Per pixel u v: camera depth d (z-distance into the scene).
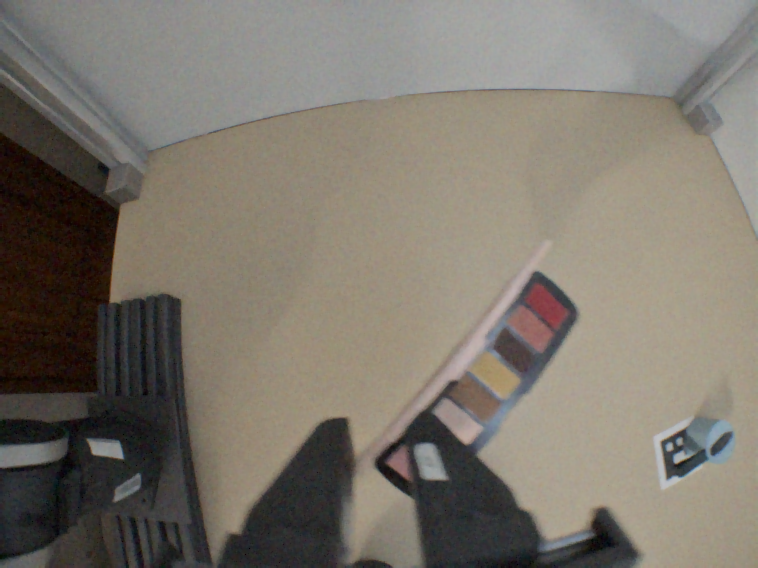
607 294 0.328
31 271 0.820
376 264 0.344
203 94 0.335
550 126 0.389
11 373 0.690
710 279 0.328
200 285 0.342
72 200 1.030
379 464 0.155
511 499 0.094
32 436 0.144
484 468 0.111
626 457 0.279
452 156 0.377
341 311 0.332
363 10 0.275
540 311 0.175
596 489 0.272
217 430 0.300
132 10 0.210
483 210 0.357
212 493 0.281
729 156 0.364
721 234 0.345
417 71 0.366
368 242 0.350
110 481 0.194
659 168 0.373
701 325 0.313
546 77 0.385
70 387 0.902
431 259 0.344
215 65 0.301
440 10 0.283
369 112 0.398
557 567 0.066
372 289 0.337
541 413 0.298
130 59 0.257
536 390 0.305
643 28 0.293
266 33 0.280
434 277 0.339
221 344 0.324
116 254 0.356
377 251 0.347
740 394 0.286
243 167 0.381
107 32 0.220
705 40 0.296
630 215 0.353
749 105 0.310
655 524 0.254
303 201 0.365
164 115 0.346
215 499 0.279
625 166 0.373
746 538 0.235
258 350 0.322
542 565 0.079
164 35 0.246
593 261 0.339
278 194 0.369
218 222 0.362
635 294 0.327
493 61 0.357
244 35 0.275
